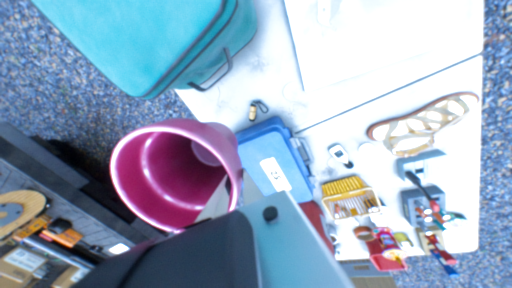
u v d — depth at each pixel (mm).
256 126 445
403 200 528
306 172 430
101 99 1451
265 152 381
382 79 366
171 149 214
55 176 858
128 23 195
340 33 318
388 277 1138
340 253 725
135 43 208
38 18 1163
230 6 184
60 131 1800
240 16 230
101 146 1814
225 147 142
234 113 480
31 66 1401
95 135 1728
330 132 458
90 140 1799
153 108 1400
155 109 1413
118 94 1386
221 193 119
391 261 675
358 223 626
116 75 239
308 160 460
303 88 407
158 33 201
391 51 324
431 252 615
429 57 331
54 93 1512
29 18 1181
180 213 187
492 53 835
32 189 839
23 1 1121
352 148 472
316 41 337
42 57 1336
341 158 473
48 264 1398
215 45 238
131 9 188
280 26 347
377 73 362
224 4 181
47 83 1464
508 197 1250
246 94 442
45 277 1280
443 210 468
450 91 355
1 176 822
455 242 603
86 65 1301
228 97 456
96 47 219
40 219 977
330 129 453
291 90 415
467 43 309
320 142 480
